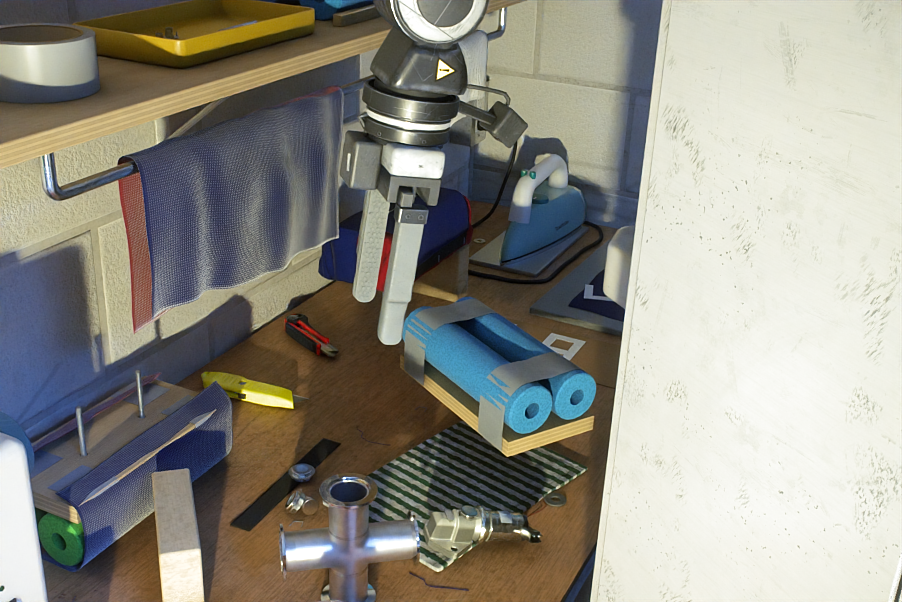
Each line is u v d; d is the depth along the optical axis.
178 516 1.024
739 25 0.527
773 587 0.563
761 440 0.555
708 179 0.566
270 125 1.087
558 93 2.052
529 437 1.200
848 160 0.474
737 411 0.570
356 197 1.792
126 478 1.096
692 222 0.584
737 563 0.589
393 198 0.753
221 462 1.270
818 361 0.508
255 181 1.064
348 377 1.474
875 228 0.465
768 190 0.524
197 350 1.480
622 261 0.901
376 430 1.351
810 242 0.502
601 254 1.901
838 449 0.504
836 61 0.472
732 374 0.570
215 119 1.404
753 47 0.520
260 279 1.583
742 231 0.546
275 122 1.095
